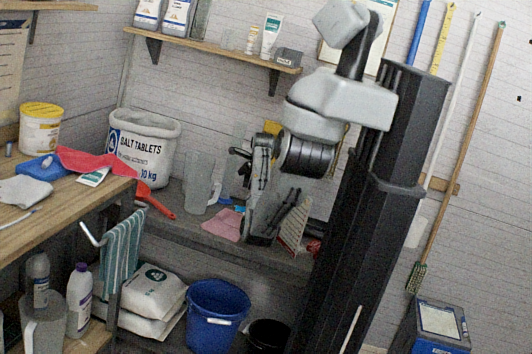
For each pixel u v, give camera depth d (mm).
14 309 1504
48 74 1450
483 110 1718
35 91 1412
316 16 1061
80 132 1768
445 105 1747
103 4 1618
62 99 1578
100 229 2191
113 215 1725
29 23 1263
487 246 1847
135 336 1916
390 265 1119
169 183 1977
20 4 977
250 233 1412
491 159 1758
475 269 1882
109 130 1818
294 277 1634
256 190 1549
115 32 1773
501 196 1784
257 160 1616
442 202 1799
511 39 1624
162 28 1792
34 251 964
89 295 1480
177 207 1789
